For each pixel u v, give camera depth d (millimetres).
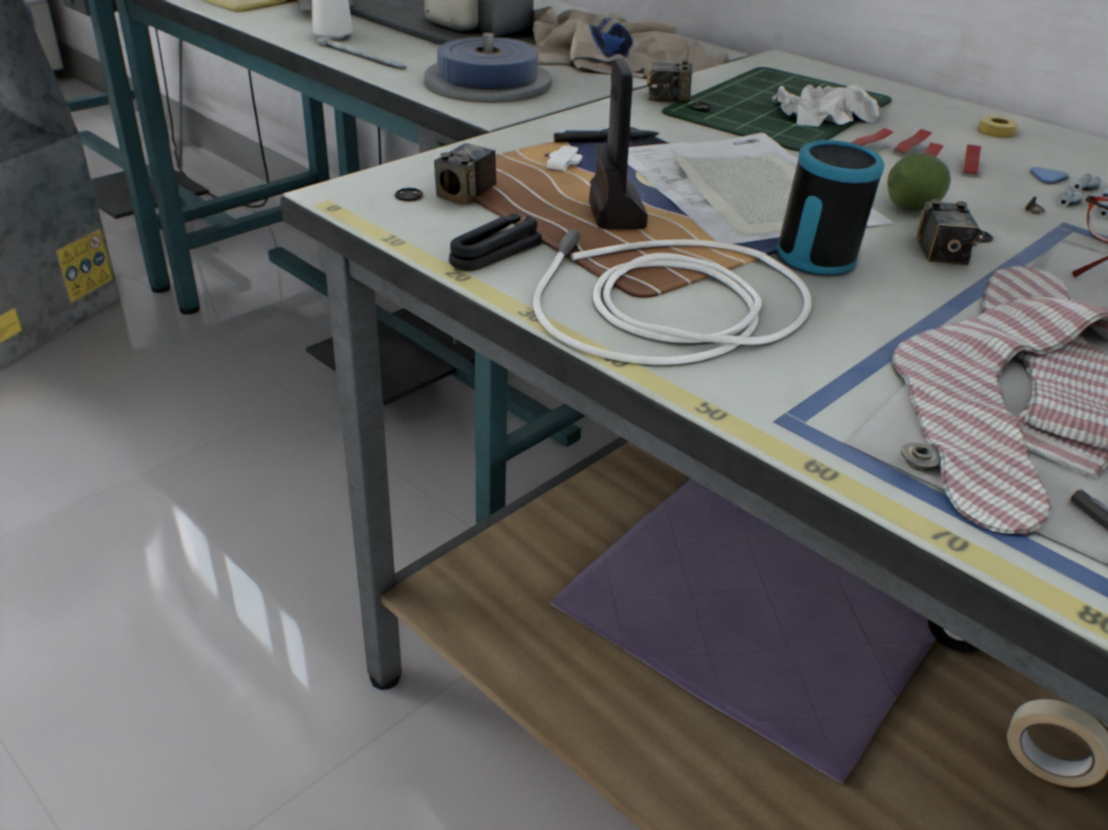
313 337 2361
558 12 1852
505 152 1195
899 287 956
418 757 1432
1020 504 684
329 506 1869
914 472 716
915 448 719
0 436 2001
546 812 1369
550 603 1404
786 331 866
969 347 848
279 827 1335
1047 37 1372
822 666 1325
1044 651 617
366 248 993
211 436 2030
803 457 728
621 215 1020
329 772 1406
